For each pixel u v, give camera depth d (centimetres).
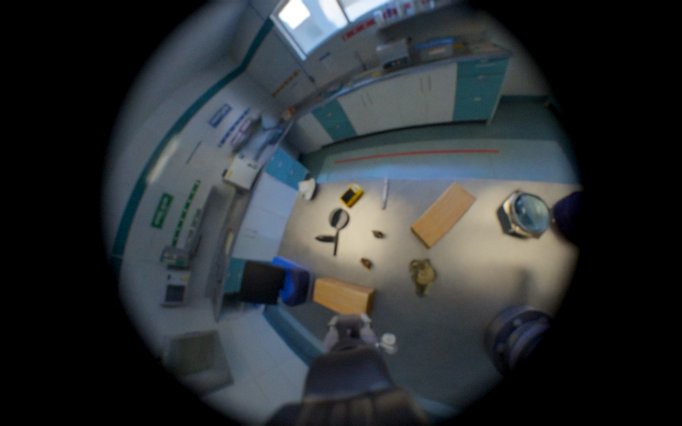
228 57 112.6
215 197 151.3
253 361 72.4
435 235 28.6
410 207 43.4
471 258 26.6
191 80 84.8
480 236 27.1
